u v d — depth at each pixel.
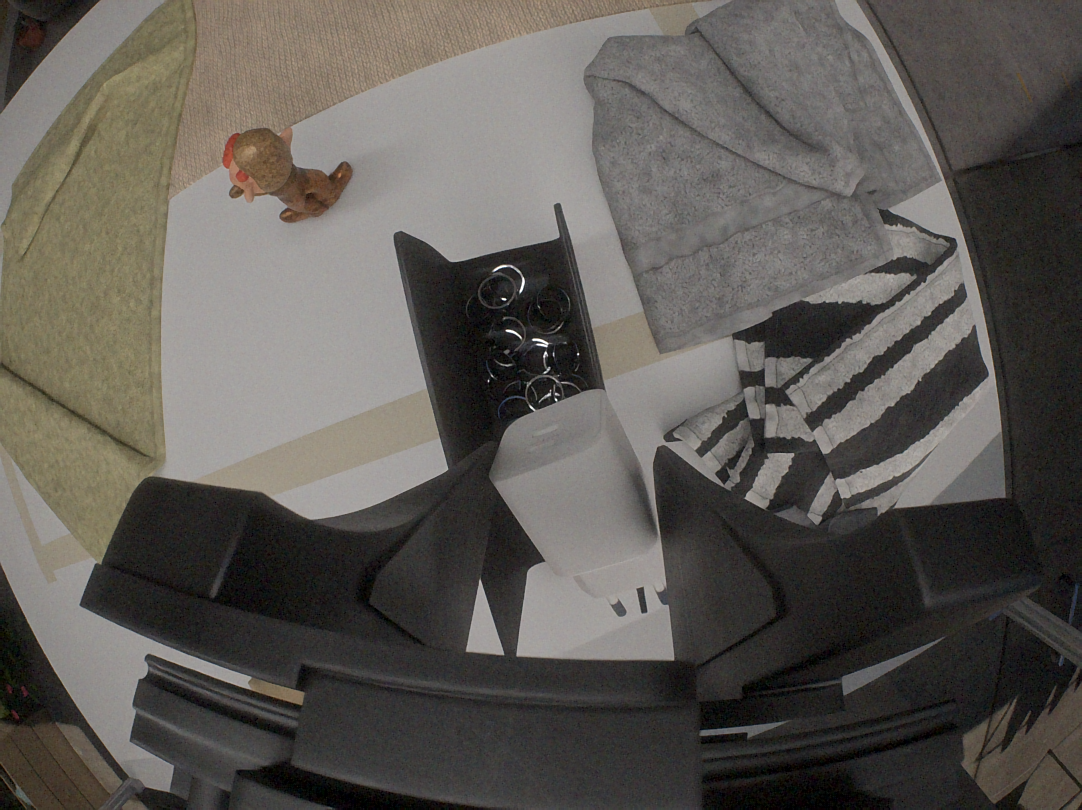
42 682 1.395
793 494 0.302
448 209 0.308
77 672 0.401
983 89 0.880
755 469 0.295
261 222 0.314
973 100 0.891
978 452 0.309
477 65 0.293
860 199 0.243
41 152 0.309
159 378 0.332
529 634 0.344
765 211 0.263
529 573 0.337
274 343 0.325
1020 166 0.904
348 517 0.079
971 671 1.116
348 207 0.310
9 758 1.008
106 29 0.292
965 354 0.251
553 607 0.340
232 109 0.300
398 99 0.299
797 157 0.244
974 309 0.295
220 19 0.289
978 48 0.858
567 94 0.294
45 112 0.306
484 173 0.304
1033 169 0.899
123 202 0.312
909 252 0.248
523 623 0.343
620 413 0.320
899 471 0.281
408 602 0.077
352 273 0.316
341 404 0.328
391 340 0.321
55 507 0.359
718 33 0.245
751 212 0.265
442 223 0.309
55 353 0.335
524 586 0.295
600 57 0.258
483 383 0.315
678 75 0.254
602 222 0.305
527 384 0.287
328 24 0.289
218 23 0.289
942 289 0.244
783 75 0.251
